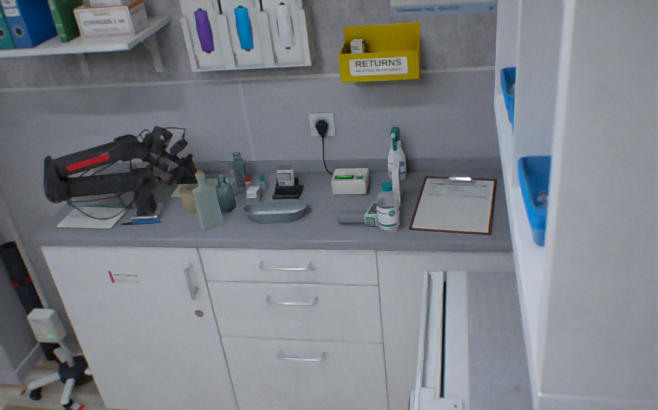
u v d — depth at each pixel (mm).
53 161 1814
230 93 2071
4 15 1767
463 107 1950
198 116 2138
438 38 1859
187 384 2222
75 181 1852
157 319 2081
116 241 1922
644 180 452
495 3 1780
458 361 1402
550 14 772
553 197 485
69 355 2560
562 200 472
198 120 2146
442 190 1941
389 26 1864
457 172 2040
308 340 2009
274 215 1873
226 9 1860
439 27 1842
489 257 1719
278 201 2004
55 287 2698
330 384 2091
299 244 1800
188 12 1886
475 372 1365
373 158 2098
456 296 1596
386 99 1982
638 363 537
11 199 2486
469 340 1452
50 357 2792
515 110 844
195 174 1960
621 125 434
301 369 2079
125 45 1729
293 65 1901
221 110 2110
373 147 2077
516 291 1584
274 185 2102
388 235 1765
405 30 1861
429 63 1903
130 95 2144
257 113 2091
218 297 1980
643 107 425
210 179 2184
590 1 397
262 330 2020
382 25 1866
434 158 2046
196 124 2156
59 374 2567
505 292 1585
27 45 1795
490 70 1875
